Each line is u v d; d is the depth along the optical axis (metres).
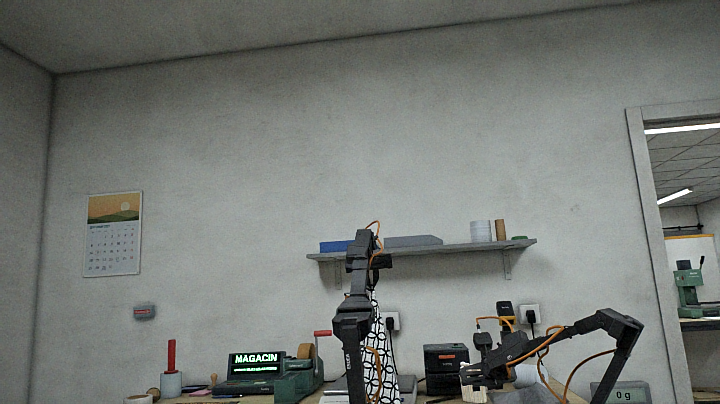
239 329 2.332
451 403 1.651
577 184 2.247
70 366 2.413
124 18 2.268
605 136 2.272
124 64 2.693
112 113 2.662
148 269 2.456
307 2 2.225
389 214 2.341
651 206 2.172
